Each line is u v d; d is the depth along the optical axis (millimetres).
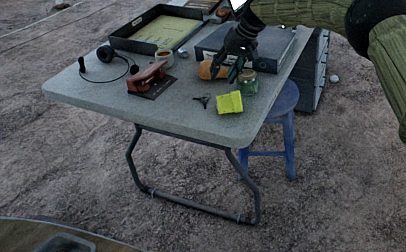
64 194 1560
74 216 1471
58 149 1786
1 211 1514
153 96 1070
